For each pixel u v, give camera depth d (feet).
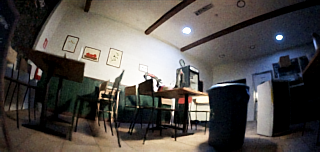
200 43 12.513
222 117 3.558
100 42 9.224
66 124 4.411
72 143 2.537
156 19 10.163
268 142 2.606
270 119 3.413
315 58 0.704
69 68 3.382
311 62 0.908
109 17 9.818
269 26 7.036
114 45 9.971
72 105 7.174
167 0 7.794
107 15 9.668
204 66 18.270
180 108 12.075
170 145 4.041
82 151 2.257
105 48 9.436
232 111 3.345
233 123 3.262
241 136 3.099
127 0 7.960
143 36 12.018
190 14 8.964
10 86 2.382
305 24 3.437
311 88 2.708
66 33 7.453
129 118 9.676
